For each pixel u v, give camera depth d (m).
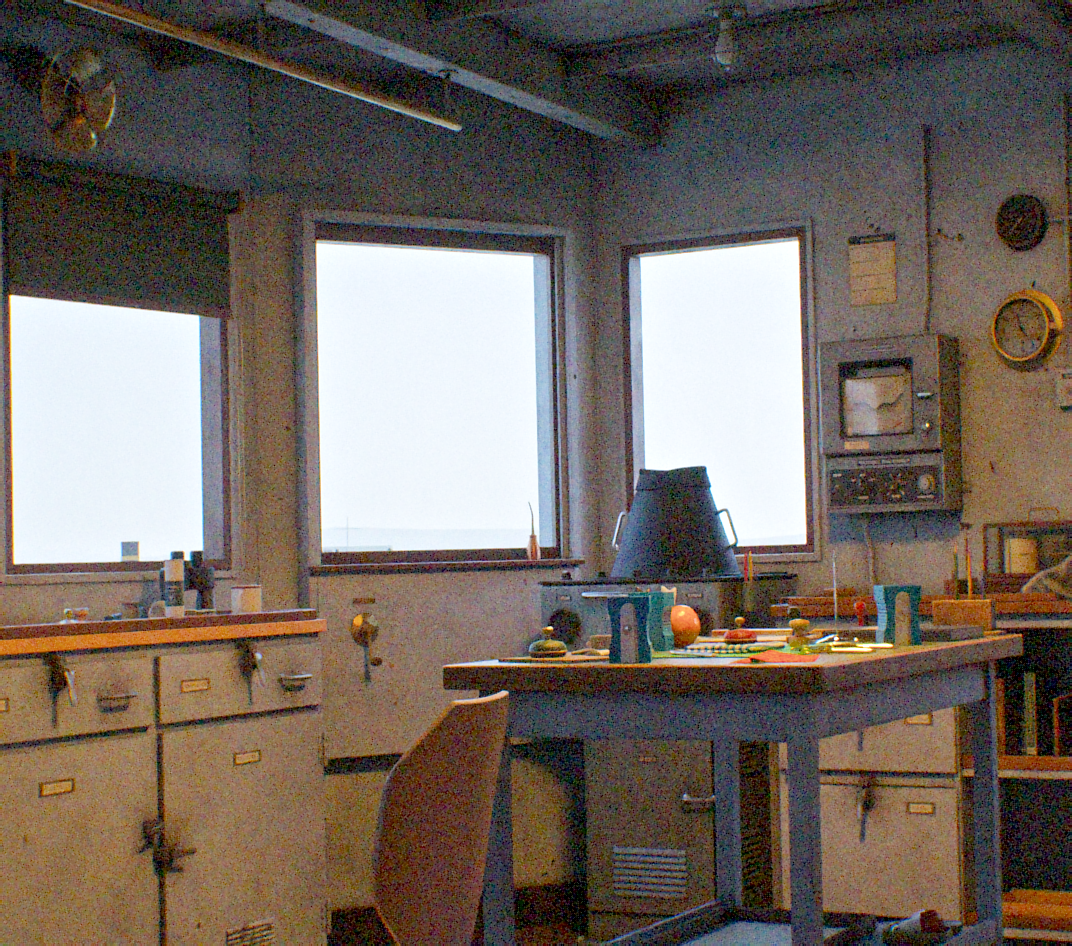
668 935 4.333
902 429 6.150
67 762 4.797
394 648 6.282
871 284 6.336
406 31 5.353
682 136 6.660
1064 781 6.010
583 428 6.756
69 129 5.409
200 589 5.715
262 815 5.449
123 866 4.956
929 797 5.715
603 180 6.796
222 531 6.034
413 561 6.377
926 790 5.720
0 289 5.411
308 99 6.296
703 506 6.233
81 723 4.844
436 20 5.442
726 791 4.705
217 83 6.089
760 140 6.528
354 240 6.318
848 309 6.374
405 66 6.237
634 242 6.726
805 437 6.428
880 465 6.141
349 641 6.206
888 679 3.707
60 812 4.770
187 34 4.609
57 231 5.547
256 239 6.189
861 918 4.467
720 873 4.708
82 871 4.829
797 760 3.493
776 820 6.456
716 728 3.578
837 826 5.844
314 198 6.292
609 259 6.780
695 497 6.234
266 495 6.171
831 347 6.198
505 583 6.491
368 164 6.392
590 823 6.198
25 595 5.449
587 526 6.748
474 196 6.581
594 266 6.799
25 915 4.657
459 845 2.698
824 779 5.884
